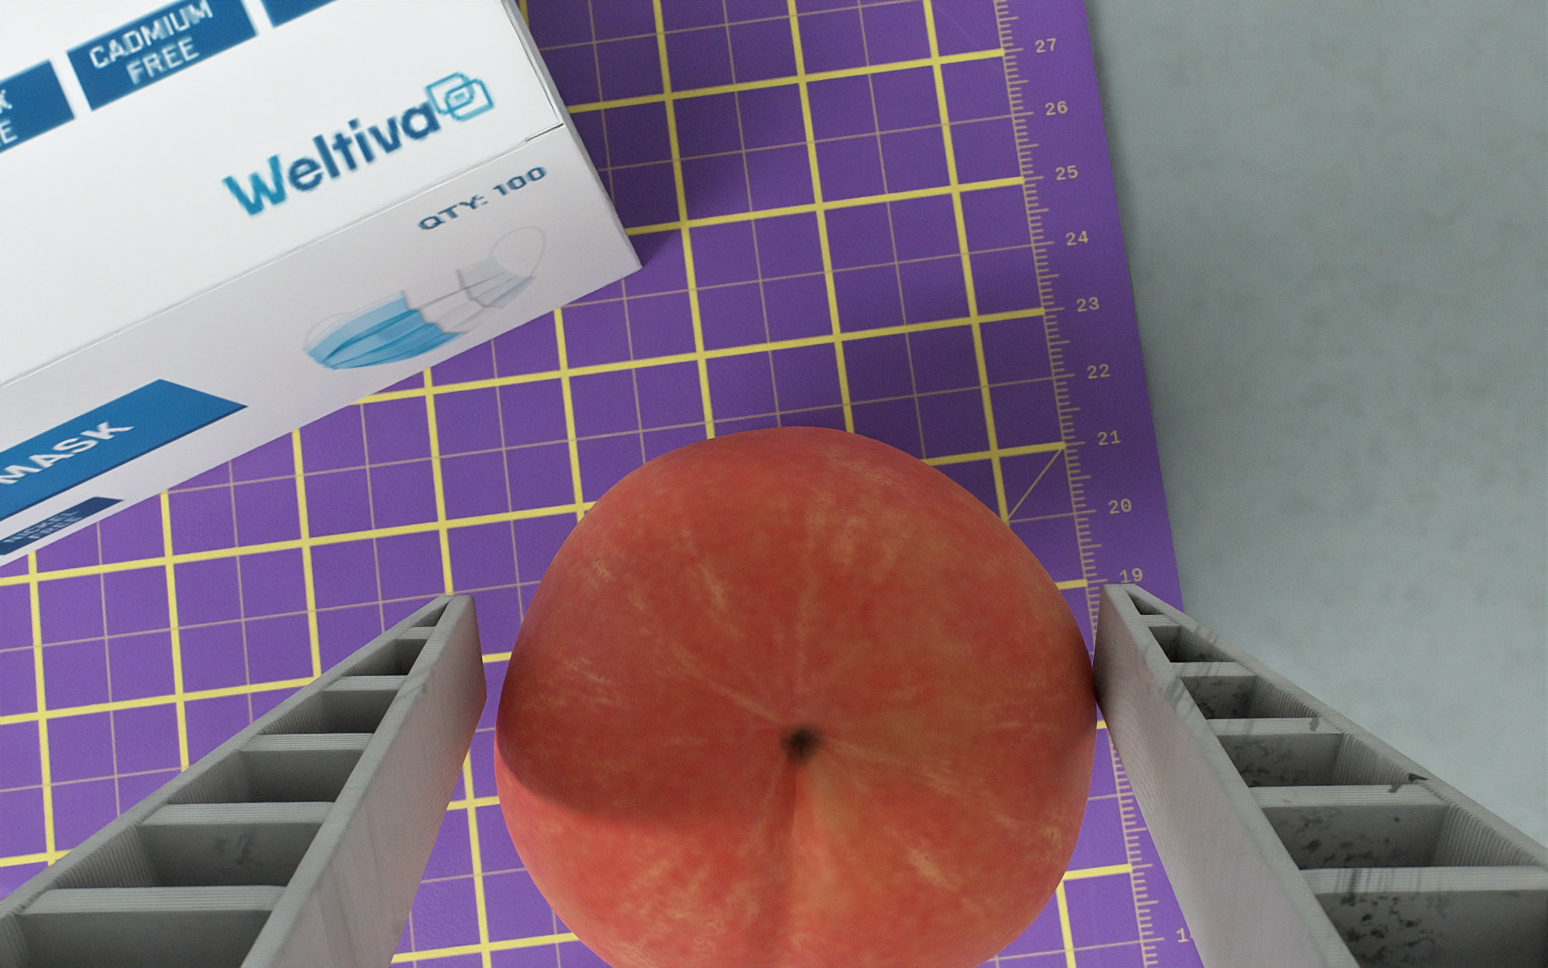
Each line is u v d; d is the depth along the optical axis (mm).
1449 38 222
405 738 127
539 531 214
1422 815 112
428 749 135
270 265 149
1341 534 213
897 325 216
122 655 213
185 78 150
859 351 215
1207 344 217
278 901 101
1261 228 219
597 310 217
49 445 172
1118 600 151
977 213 217
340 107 149
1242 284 218
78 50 150
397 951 207
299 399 202
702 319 217
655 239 218
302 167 149
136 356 157
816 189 219
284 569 214
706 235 218
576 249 193
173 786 117
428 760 135
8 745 212
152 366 162
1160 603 150
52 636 214
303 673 212
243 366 177
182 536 215
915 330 215
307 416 212
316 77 150
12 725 213
